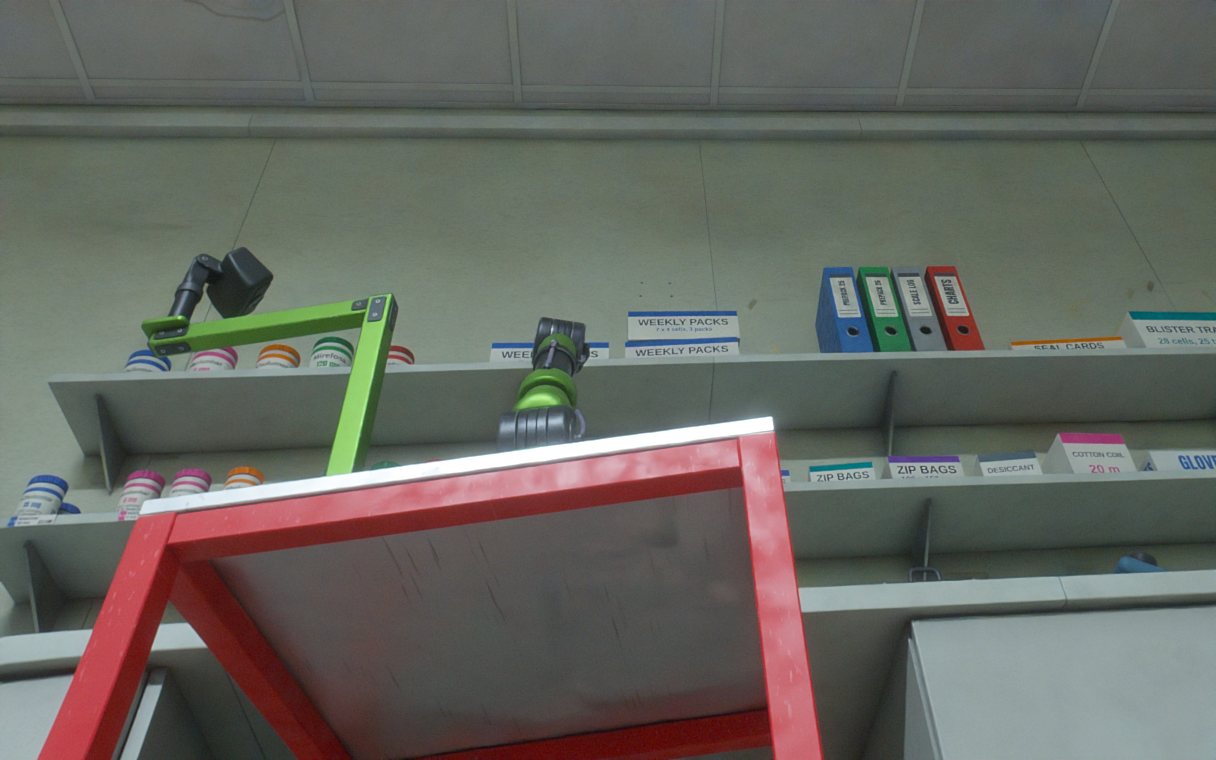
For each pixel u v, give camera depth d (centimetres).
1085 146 340.0
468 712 121.4
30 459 223.5
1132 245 304.5
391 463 204.6
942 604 145.1
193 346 143.3
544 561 103.9
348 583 102.8
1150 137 344.8
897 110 346.2
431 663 113.8
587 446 94.9
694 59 326.1
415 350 253.7
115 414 217.5
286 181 296.4
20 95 311.1
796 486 204.5
